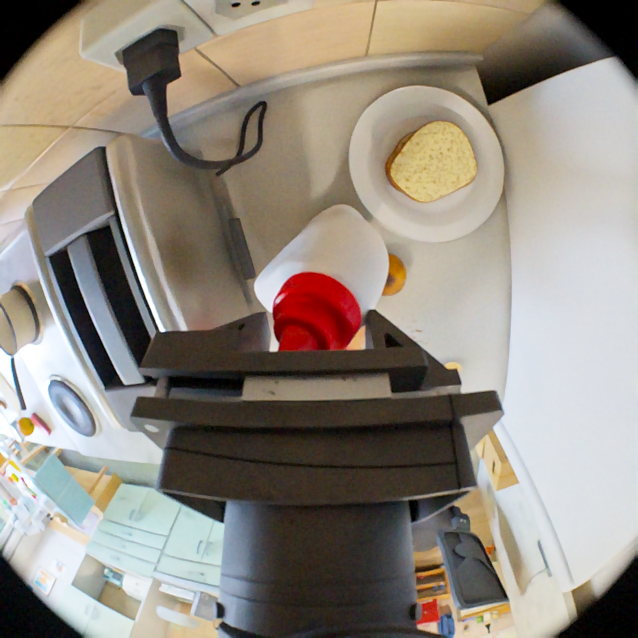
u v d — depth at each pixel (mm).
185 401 74
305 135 324
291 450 68
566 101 148
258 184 351
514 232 336
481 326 407
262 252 387
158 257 208
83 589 1093
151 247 202
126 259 204
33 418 597
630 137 97
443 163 294
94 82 139
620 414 163
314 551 52
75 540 1682
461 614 1779
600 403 196
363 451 68
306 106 308
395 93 278
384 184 334
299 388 80
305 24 168
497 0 109
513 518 1107
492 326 406
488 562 1096
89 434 579
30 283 431
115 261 236
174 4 72
